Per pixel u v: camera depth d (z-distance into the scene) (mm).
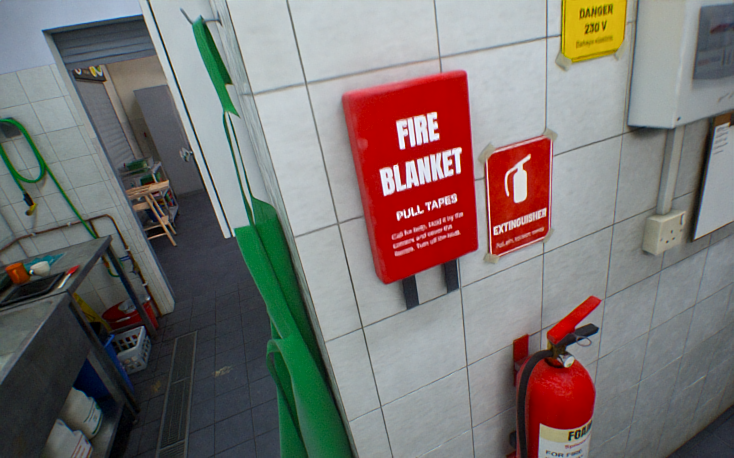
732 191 895
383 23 476
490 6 522
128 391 2046
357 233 562
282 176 493
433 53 514
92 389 2026
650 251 835
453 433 817
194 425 1958
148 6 701
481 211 637
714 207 885
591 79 633
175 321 2943
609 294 865
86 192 2586
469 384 780
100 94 5320
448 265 620
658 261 899
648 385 1108
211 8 740
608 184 737
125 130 6052
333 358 623
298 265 608
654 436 1267
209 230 4819
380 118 474
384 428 728
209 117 801
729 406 1503
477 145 590
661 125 641
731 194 898
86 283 2775
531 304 769
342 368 638
